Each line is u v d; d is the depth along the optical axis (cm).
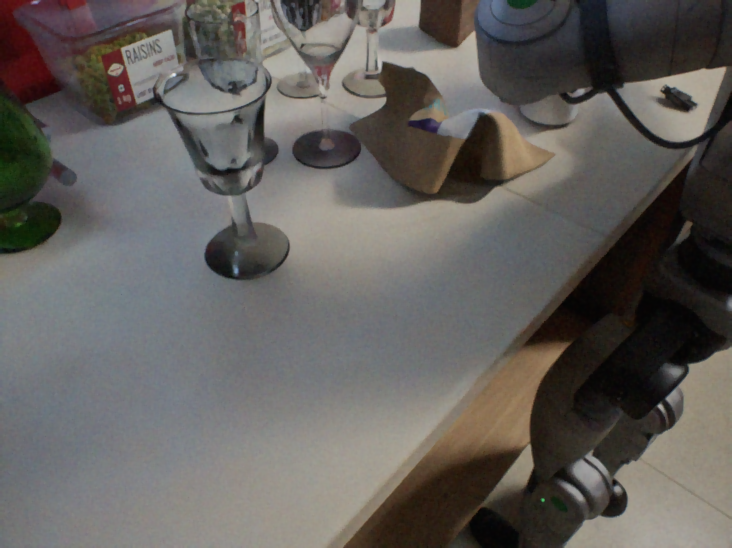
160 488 36.9
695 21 36.1
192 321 46.4
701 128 65.4
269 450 38.6
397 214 55.5
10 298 48.3
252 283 49.3
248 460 38.1
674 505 124.6
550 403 77.1
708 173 53.6
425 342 44.8
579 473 87.2
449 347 44.4
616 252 124.1
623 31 37.3
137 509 36.0
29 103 70.3
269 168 60.8
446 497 109.9
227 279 49.6
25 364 43.6
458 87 72.5
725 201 54.2
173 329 45.9
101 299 48.1
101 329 45.9
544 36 38.6
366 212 55.7
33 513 35.9
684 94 68.4
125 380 42.6
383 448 38.7
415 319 46.4
